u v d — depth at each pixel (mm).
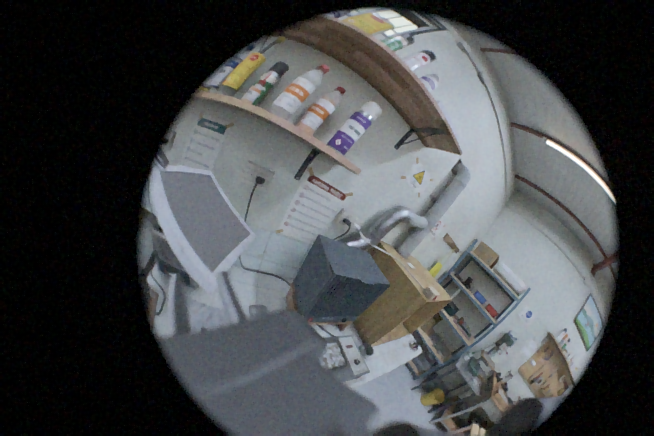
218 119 132
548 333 697
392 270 699
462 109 497
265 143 316
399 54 216
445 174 769
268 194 434
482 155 795
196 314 187
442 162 702
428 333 1703
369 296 540
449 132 372
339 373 380
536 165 803
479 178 943
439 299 667
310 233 627
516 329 1096
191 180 76
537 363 621
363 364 470
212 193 137
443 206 777
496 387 709
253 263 551
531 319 989
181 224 55
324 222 629
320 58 164
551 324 728
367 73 250
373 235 692
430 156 648
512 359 948
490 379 966
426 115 359
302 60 143
